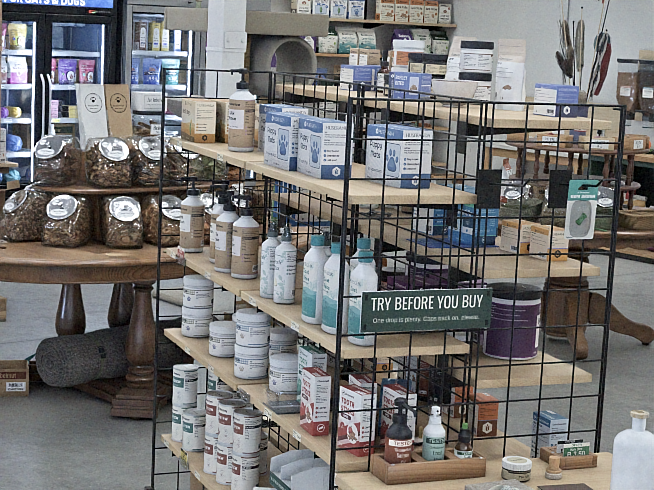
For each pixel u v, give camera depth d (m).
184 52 11.396
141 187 6.448
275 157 3.362
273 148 3.372
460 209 3.367
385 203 2.900
